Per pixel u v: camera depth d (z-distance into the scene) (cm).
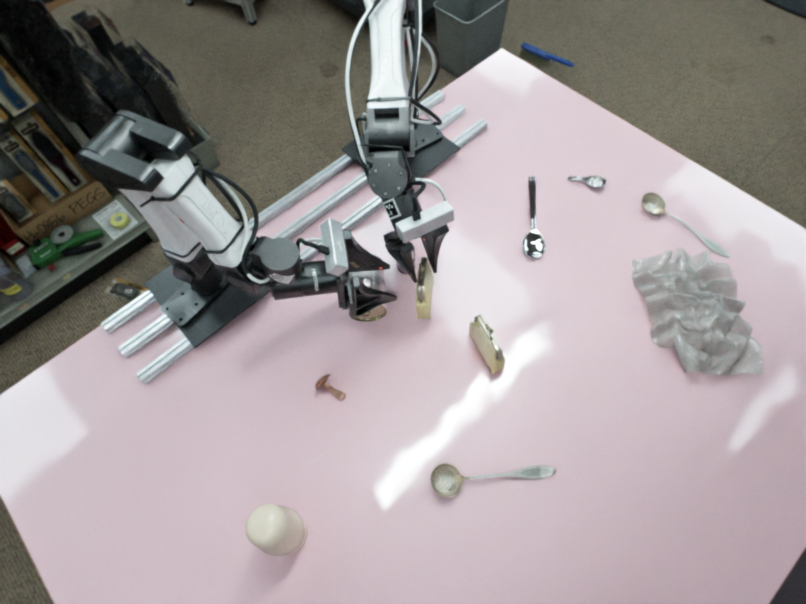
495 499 86.2
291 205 118.2
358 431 92.7
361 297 88.9
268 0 287.3
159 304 107.3
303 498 87.6
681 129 227.0
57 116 194.0
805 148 218.8
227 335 103.2
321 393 96.5
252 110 244.2
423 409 94.2
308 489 88.3
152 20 283.0
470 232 112.8
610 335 99.7
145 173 67.8
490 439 91.1
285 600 80.3
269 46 267.2
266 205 215.8
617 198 115.7
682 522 83.3
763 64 245.4
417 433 92.1
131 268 203.2
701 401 92.7
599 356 97.7
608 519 84.0
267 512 72.9
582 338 99.7
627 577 79.9
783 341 97.6
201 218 76.2
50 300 192.0
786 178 211.4
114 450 92.9
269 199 217.3
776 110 230.3
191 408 96.1
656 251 108.5
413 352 99.7
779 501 84.1
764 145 220.5
